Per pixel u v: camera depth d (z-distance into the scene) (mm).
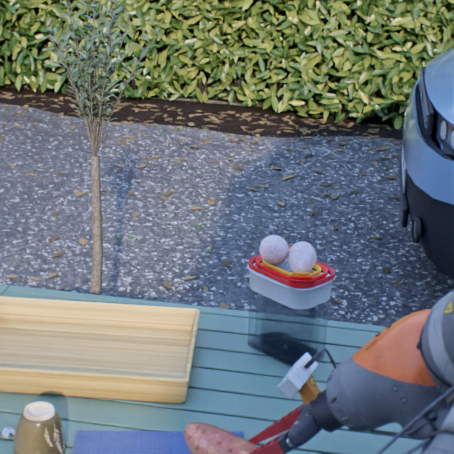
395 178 5654
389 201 5280
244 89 6895
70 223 4776
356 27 6447
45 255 4400
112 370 2006
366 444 1810
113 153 5862
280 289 2032
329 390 1411
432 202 3736
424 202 3803
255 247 4596
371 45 6539
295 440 1414
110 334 2151
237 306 4003
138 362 2041
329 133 6471
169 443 1780
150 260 4400
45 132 6210
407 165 4007
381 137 6442
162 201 5123
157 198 5163
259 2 6688
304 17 6567
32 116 6547
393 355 1346
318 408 1434
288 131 6458
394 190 5448
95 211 2810
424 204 3803
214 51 6842
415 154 3896
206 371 2033
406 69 6477
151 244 4574
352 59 6470
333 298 4114
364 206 5189
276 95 6943
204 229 4780
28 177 5385
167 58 7027
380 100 6600
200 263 4393
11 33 7121
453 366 1175
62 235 4628
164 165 5690
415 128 4046
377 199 5300
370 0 6404
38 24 7007
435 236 3741
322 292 2041
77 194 5145
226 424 1851
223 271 4323
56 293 2344
